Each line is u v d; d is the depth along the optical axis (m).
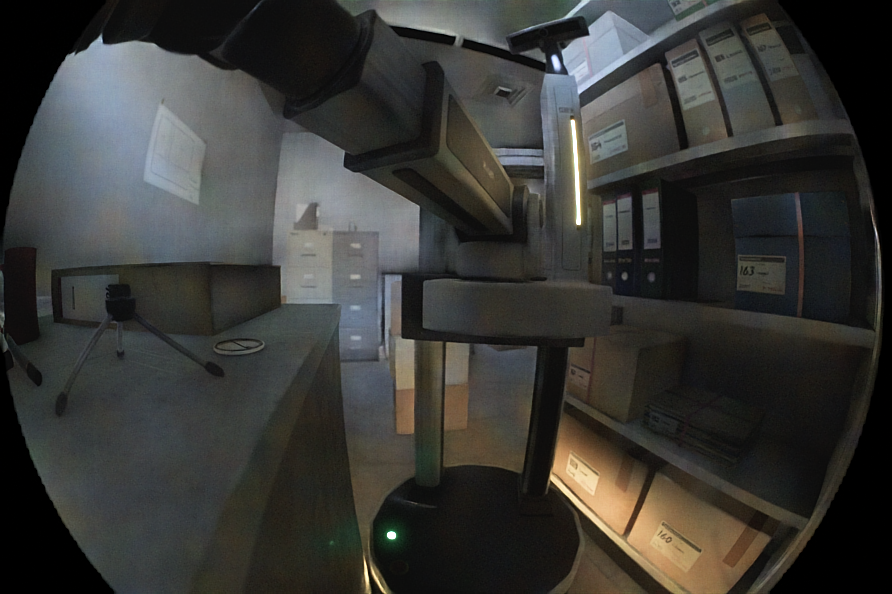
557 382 0.710
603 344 0.834
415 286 0.722
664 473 0.556
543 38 0.530
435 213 0.403
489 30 1.554
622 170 0.721
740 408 0.503
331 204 3.284
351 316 2.841
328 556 0.181
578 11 0.734
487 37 1.631
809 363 0.340
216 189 1.634
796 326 0.274
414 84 0.197
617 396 0.763
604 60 0.709
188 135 1.150
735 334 0.609
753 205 0.367
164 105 0.850
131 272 0.204
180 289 0.223
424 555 0.545
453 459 1.338
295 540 0.114
